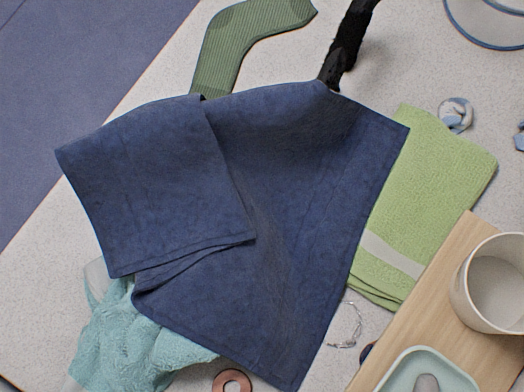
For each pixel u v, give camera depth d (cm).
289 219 101.8
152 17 208.0
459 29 109.7
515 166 105.9
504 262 75.2
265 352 94.8
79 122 201.3
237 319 93.0
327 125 99.1
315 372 99.6
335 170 103.3
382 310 101.4
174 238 94.6
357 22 95.0
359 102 107.7
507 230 103.9
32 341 100.2
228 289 93.0
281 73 108.6
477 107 107.7
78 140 89.1
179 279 92.6
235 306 93.0
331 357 100.0
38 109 202.0
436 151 104.0
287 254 101.0
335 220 100.9
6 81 203.7
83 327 100.1
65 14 208.0
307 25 110.3
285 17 109.6
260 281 95.7
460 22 108.7
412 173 102.9
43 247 102.9
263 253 96.9
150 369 93.5
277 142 97.0
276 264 98.8
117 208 94.5
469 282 74.7
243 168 98.6
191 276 92.2
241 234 94.7
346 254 100.0
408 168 103.4
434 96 108.0
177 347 91.7
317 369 99.6
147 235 94.9
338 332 100.7
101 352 94.6
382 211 102.0
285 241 101.3
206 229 94.7
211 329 92.2
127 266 94.6
